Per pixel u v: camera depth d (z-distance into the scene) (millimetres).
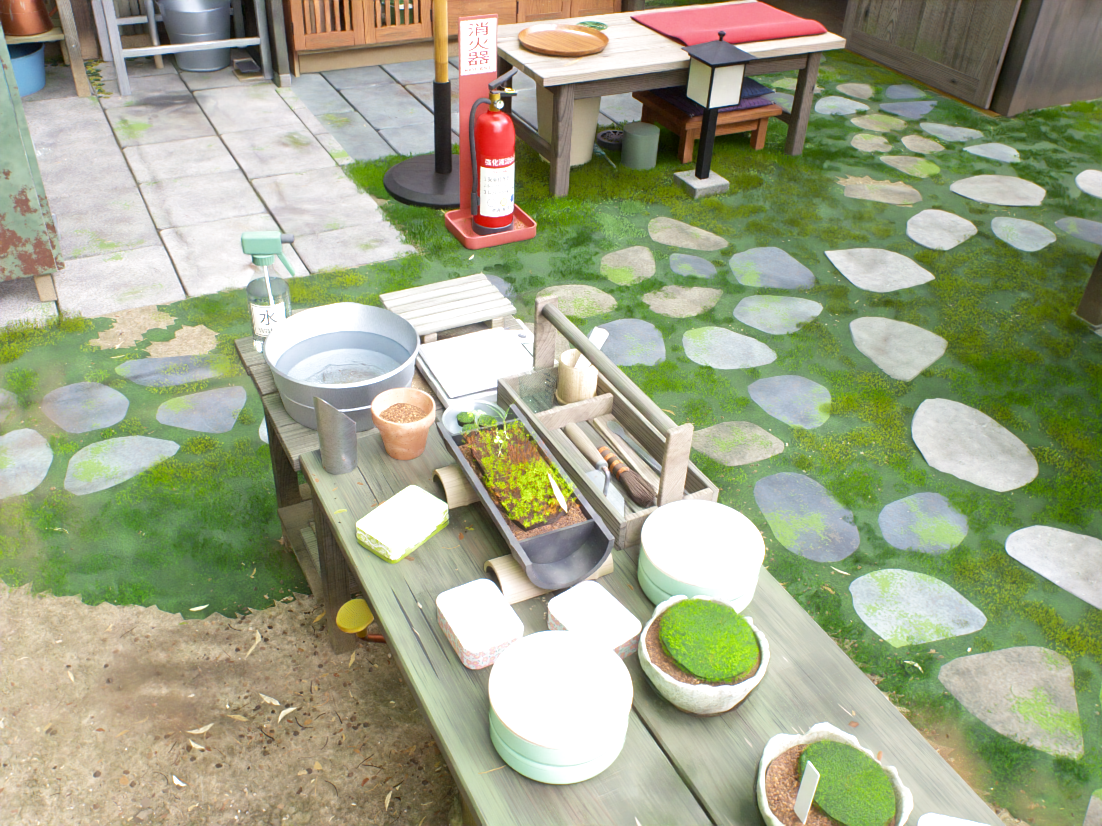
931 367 2651
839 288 2972
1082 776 1674
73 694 1722
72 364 2498
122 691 1731
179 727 1678
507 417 1456
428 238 3108
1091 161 3845
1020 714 1767
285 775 1615
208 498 2127
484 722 1113
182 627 1849
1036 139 4017
